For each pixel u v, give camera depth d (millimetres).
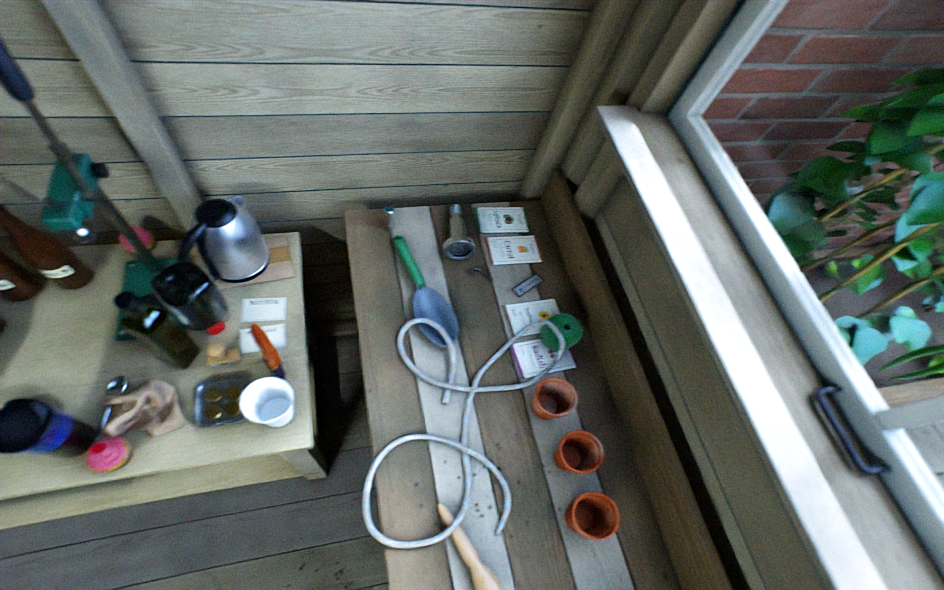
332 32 822
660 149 812
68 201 752
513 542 849
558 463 907
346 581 1472
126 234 959
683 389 902
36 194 1018
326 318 1819
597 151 1093
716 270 695
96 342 1009
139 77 829
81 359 987
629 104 883
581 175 1162
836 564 513
